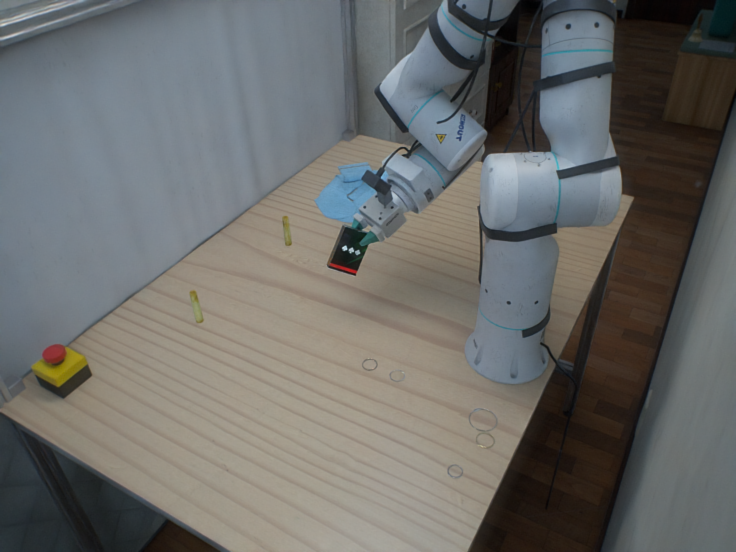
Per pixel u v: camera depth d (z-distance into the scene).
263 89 1.604
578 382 2.073
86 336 1.309
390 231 1.248
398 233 1.578
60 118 1.137
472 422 1.104
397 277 1.437
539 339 1.152
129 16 1.201
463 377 1.188
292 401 1.154
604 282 1.819
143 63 1.261
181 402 1.160
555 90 0.950
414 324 1.309
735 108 3.077
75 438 1.101
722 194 1.453
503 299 1.083
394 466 1.037
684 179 3.442
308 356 1.244
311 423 1.112
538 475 1.999
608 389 2.273
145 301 1.395
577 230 1.566
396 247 1.530
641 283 2.744
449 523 0.954
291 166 1.815
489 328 1.141
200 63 1.392
